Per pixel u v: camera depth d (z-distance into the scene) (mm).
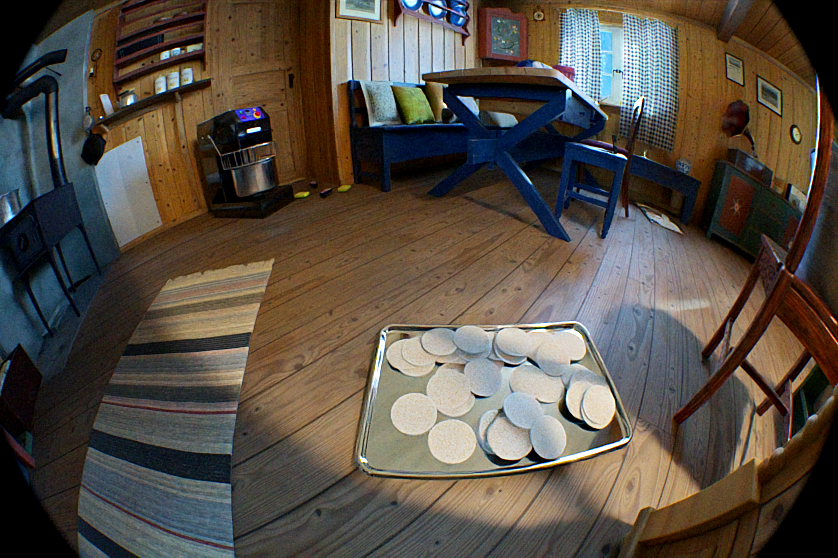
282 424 435
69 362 317
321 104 1682
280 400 484
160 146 1178
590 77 1776
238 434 393
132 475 191
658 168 1534
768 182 580
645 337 585
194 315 681
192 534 163
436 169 2373
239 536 208
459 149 2090
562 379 510
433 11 1621
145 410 351
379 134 1525
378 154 1633
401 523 289
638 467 290
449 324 697
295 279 879
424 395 503
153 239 1323
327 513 293
